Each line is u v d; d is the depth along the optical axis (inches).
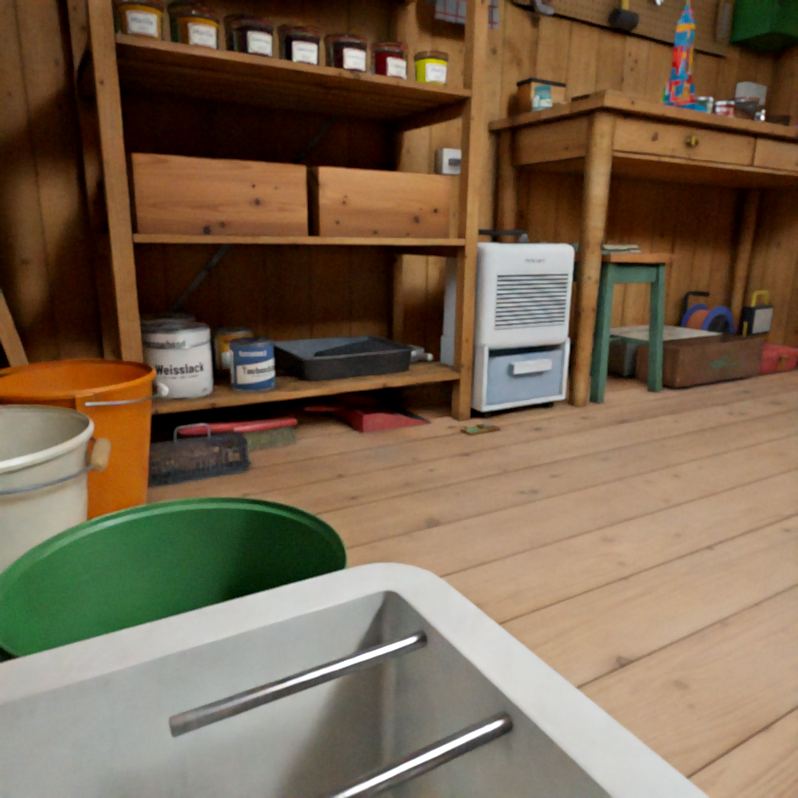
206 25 50.80
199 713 10.01
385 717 13.76
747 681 29.13
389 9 72.63
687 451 61.04
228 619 11.90
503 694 10.13
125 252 49.31
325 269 75.70
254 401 57.43
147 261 65.56
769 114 111.27
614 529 44.27
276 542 22.03
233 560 22.60
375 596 12.98
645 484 52.59
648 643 31.76
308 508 46.97
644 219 101.44
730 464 57.63
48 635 18.87
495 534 43.26
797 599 35.91
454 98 62.70
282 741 12.56
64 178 60.25
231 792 12.20
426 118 69.31
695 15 95.88
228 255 69.60
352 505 47.61
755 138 82.60
